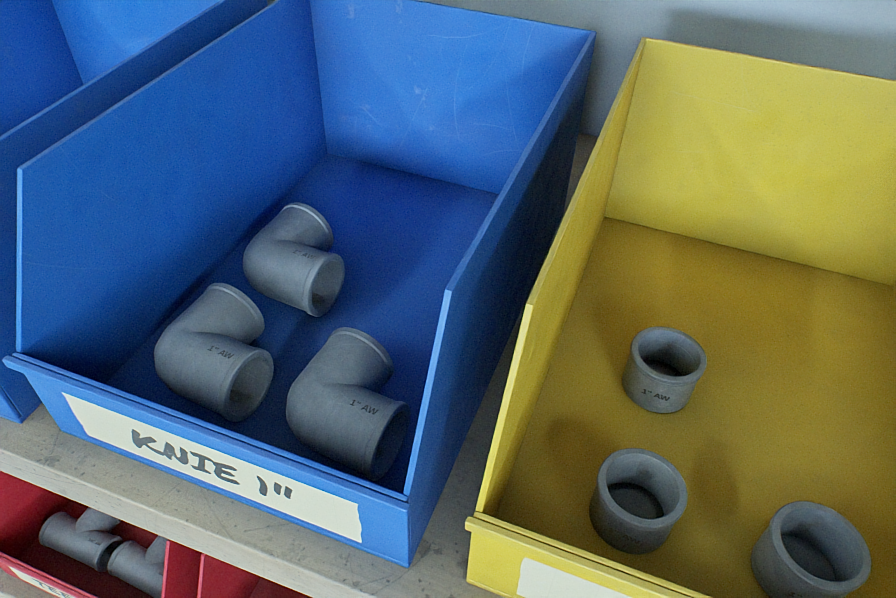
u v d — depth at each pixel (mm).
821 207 438
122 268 368
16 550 665
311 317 422
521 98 461
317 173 537
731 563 314
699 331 422
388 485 339
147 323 401
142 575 632
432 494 317
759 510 334
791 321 430
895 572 313
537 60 439
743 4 492
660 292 446
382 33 467
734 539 323
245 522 327
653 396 367
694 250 479
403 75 483
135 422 315
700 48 402
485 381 376
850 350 413
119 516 354
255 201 475
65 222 323
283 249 408
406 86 488
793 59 504
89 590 651
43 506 683
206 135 405
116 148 341
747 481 346
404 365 396
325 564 313
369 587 306
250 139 449
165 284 407
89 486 340
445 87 477
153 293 398
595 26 539
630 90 403
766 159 431
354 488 272
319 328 416
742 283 455
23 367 313
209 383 342
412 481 269
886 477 350
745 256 475
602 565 252
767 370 400
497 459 266
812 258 464
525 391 298
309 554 317
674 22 517
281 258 404
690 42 522
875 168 410
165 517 330
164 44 395
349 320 421
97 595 648
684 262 469
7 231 326
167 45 397
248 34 416
